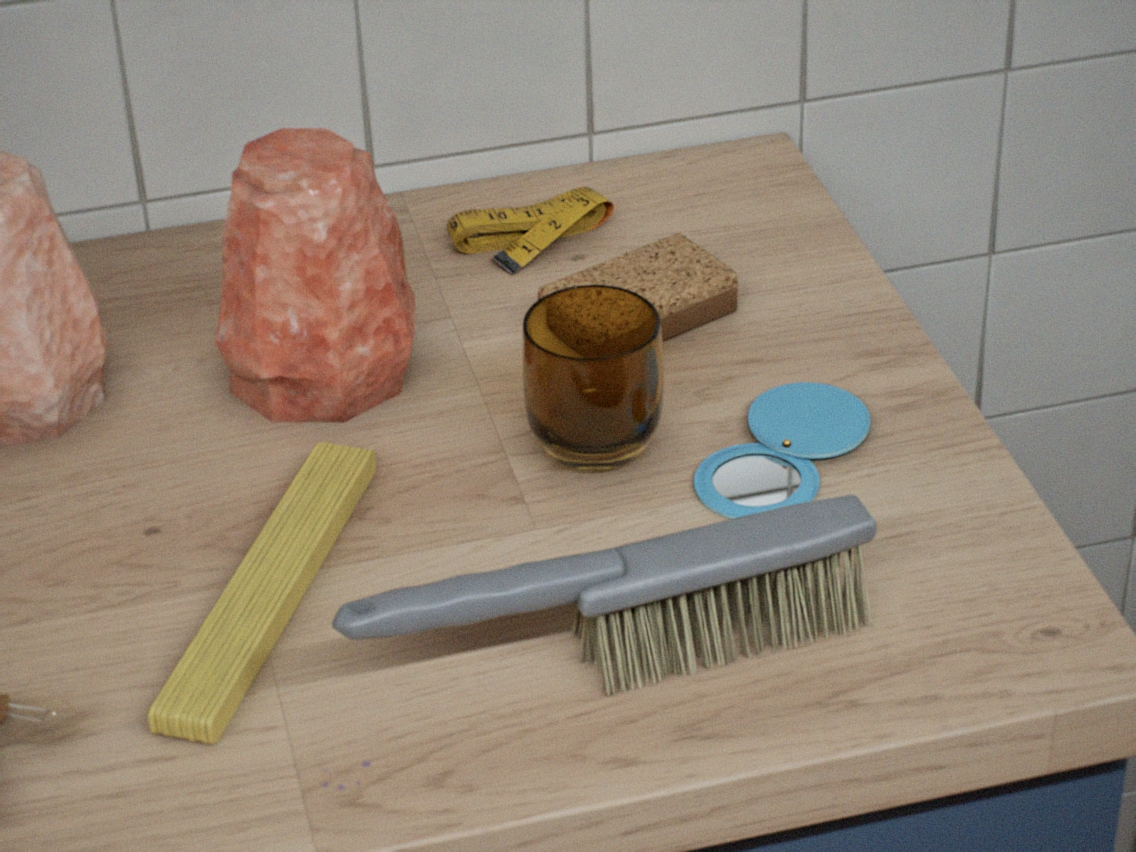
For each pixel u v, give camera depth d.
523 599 1.153
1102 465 1.917
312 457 1.331
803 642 1.218
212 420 1.392
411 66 1.554
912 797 1.180
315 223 1.318
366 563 1.280
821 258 1.516
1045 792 1.234
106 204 1.555
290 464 1.354
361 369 1.370
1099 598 1.239
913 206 1.721
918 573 1.259
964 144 1.702
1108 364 1.857
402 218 1.572
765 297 1.481
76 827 1.126
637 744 1.160
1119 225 1.780
